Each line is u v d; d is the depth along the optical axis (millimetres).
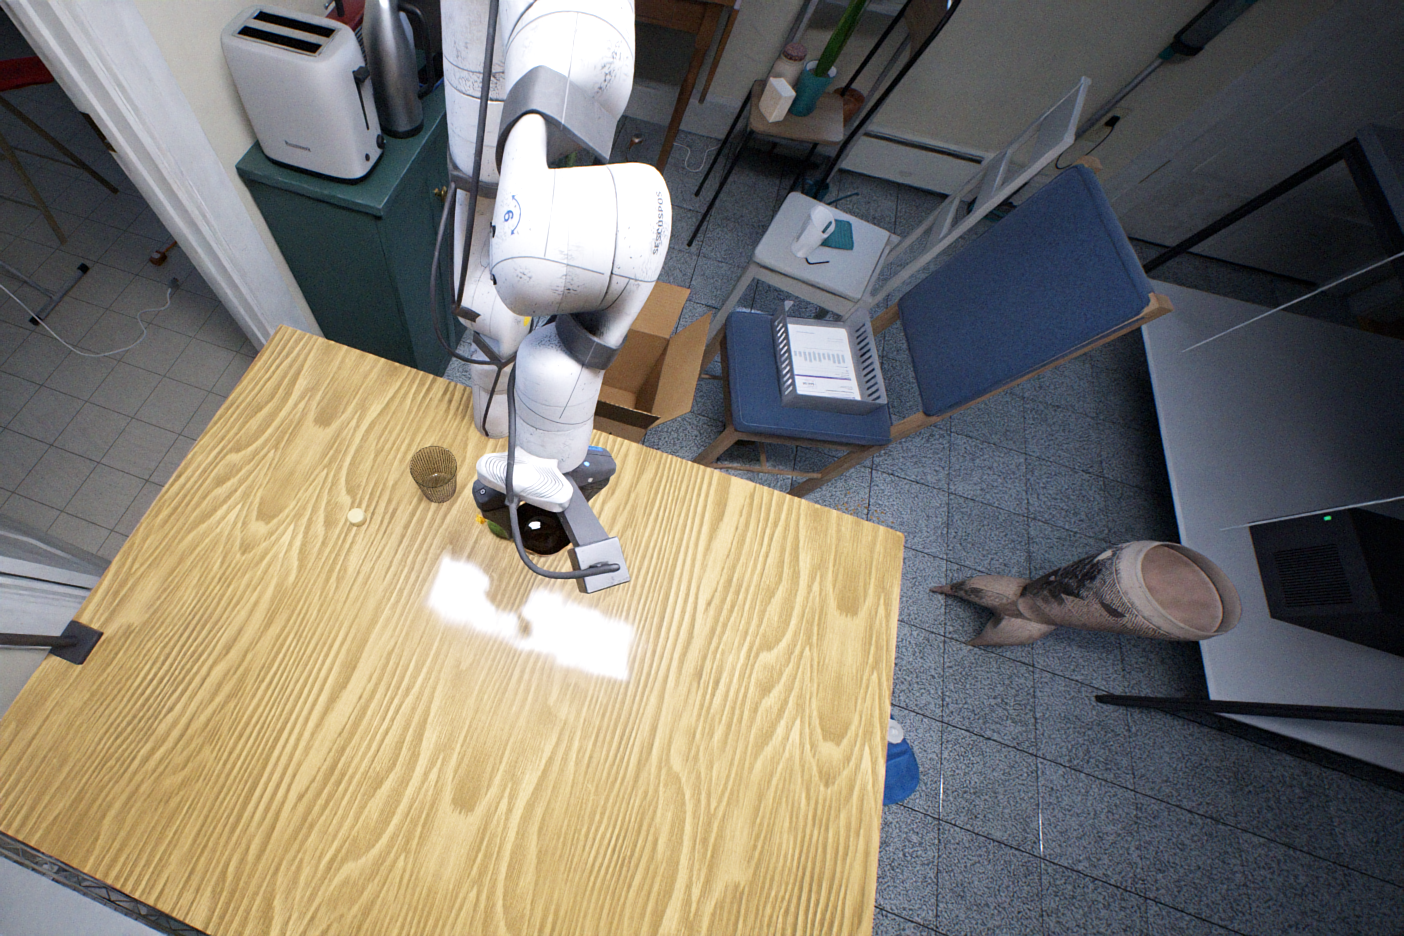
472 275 512
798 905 593
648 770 643
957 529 1569
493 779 634
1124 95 1670
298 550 739
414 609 711
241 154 940
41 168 2070
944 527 1570
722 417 1701
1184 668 1426
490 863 601
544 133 199
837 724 669
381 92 878
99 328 1775
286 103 785
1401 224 1117
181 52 767
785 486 1610
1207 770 1328
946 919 1193
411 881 592
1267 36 1496
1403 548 1155
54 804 613
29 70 2293
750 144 2226
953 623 1458
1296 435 1460
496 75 316
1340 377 1543
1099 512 1603
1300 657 1219
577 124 198
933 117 1934
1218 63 1575
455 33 304
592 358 267
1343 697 1186
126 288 1845
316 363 864
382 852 602
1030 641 1274
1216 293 1972
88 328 1774
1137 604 998
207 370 1720
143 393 1680
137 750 637
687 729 662
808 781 642
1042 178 1981
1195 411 1482
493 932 576
